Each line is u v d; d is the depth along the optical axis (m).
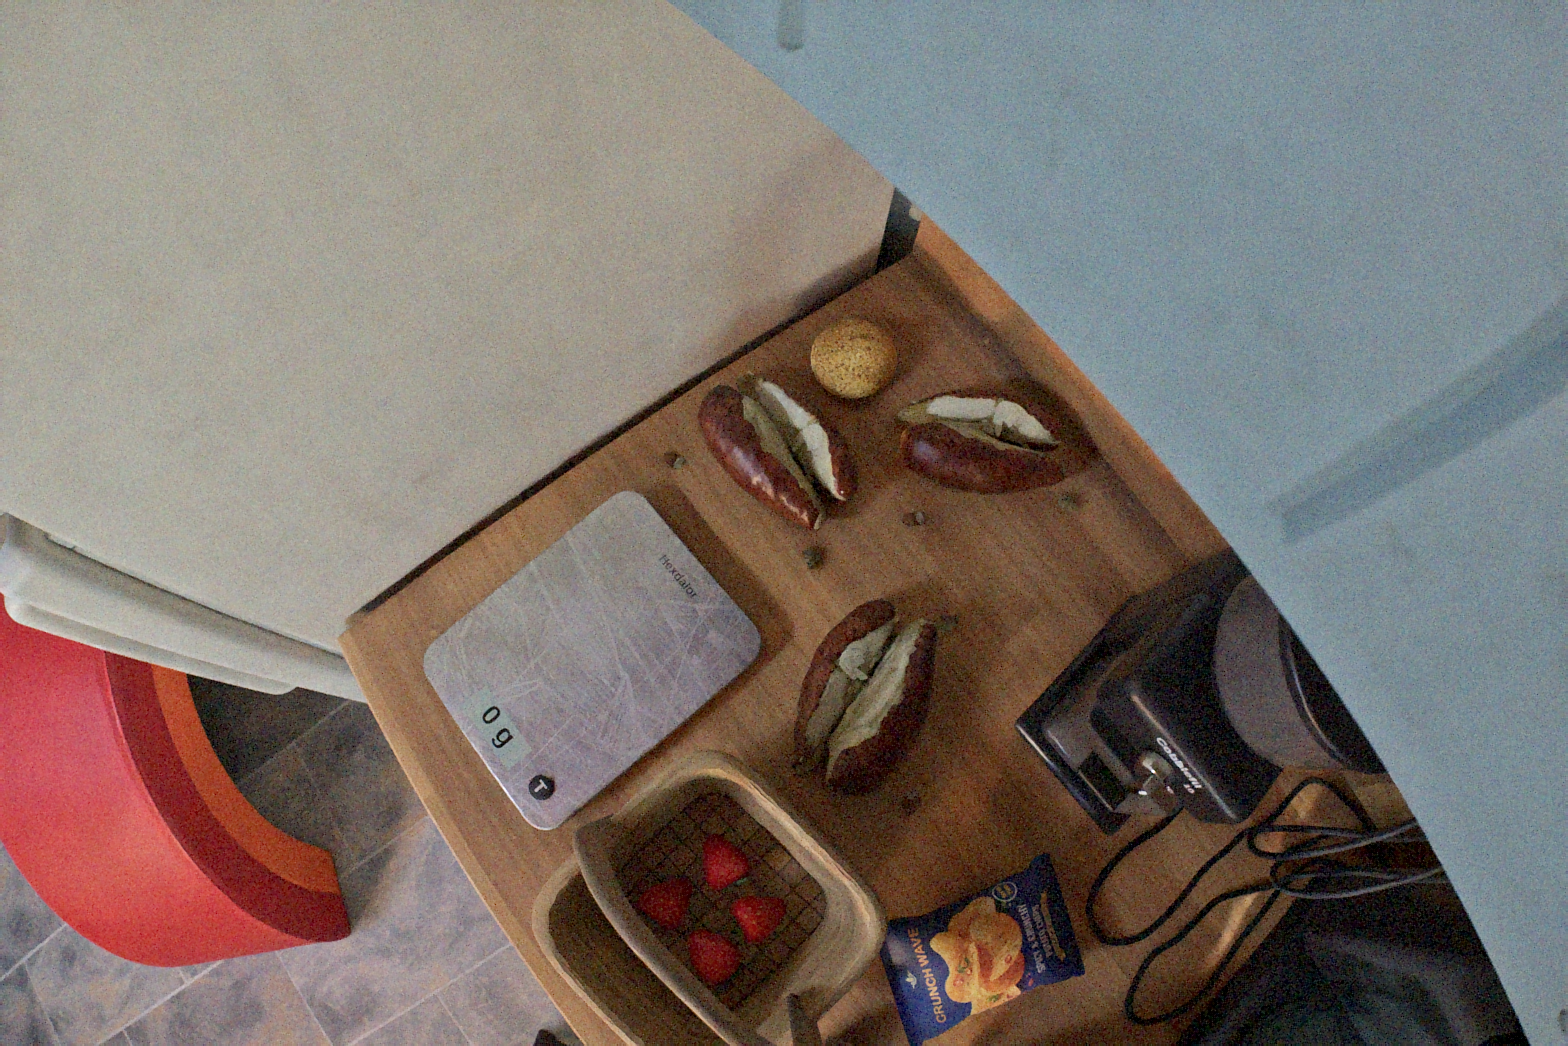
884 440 0.600
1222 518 0.142
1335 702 0.259
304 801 1.317
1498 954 0.106
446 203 0.312
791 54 0.171
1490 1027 0.248
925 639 0.508
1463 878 0.113
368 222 0.290
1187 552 0.565
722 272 0.519
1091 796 0.490
